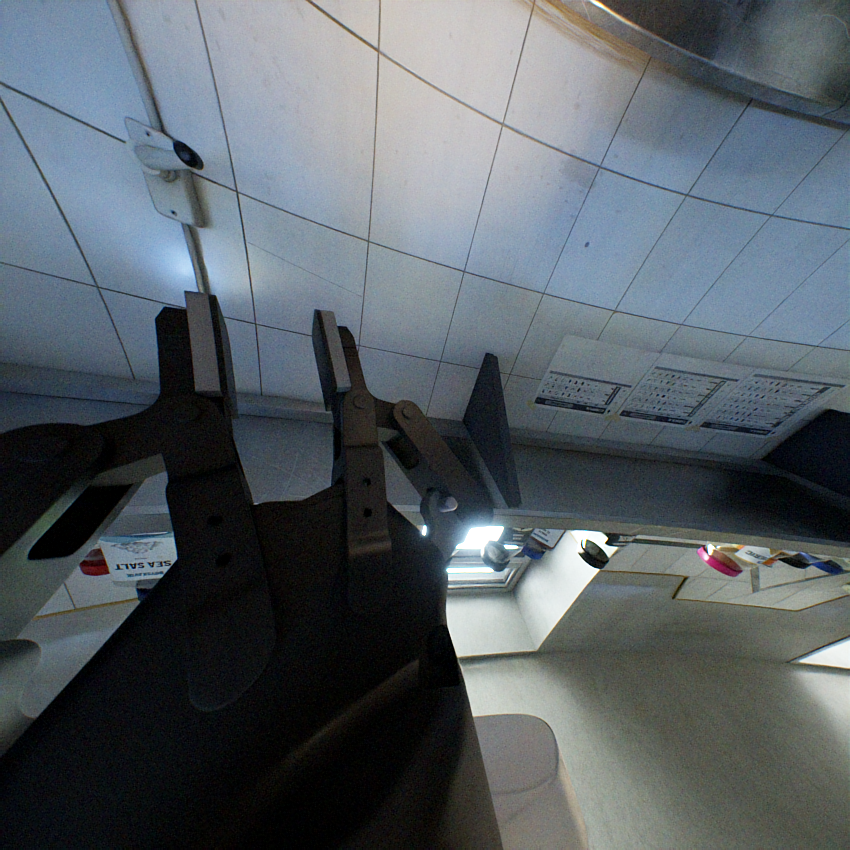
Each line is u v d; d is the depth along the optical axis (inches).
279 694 2.58
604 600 60.68
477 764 2.59
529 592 71.25
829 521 33.30
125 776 2.23
